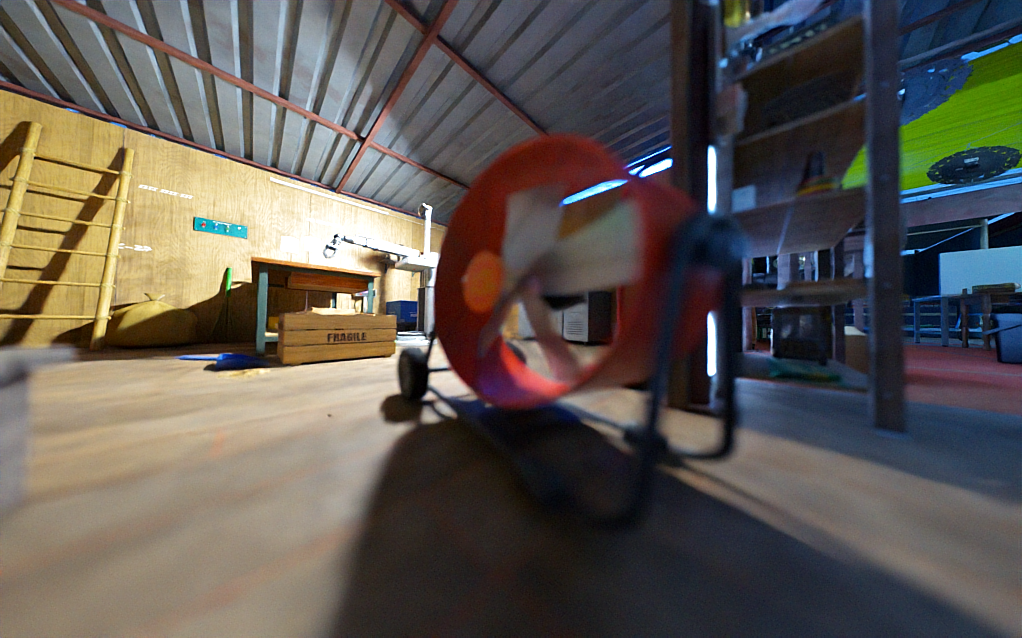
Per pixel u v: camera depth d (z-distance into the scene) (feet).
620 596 0.723
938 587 0.758
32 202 5.670
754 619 0.670
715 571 0.798
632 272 1.292
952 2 6.183
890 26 1.888
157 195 6.852
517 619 0.664
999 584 0.769
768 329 9.938
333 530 0.936
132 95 5.934
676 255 0.844
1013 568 0.820
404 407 2.243
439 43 4.821
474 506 1.064
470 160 8.352
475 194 2.034
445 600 0.707
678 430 1.834
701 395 2.311
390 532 0.930
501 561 0.823
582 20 4.586
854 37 2.171
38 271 5.716
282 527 0.946
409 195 10.618
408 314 10.018
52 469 1.283
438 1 4.347
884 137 1.893
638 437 0.822
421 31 4.623
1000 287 7.913
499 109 6.422
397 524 0.966
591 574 0.784
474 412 1.868
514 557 0.837
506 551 0.859
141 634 0.624
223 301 7.447
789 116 2.547
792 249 3.653
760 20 2.145
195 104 6.123
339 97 6.010
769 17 2.117
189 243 7.236
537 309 1.730
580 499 1.113
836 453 1.535
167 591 0.722
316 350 4.308
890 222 1.864
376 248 7.170
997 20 6.221
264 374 3.467
